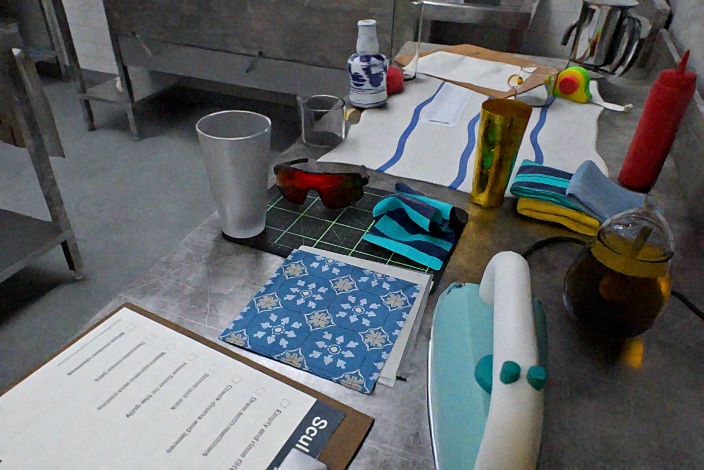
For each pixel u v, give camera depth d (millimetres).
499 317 389
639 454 455
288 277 628
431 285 626
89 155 2898
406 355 534
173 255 664
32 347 1738
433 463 432
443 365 461
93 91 3079
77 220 2365
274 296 599
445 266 660
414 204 691
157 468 423
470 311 483
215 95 3514
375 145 958
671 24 1359
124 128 3215
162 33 2615
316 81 2460
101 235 2275
